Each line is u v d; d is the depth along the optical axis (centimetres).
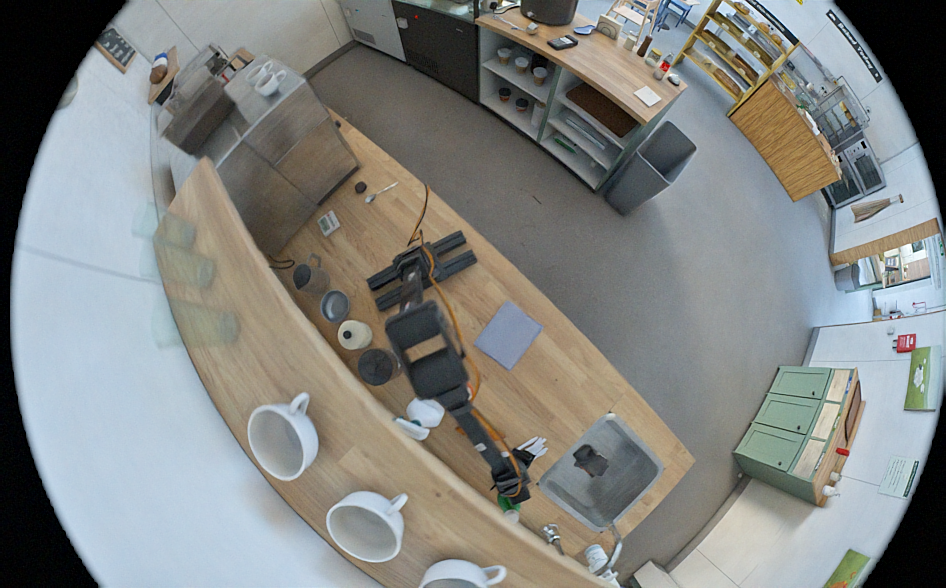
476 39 130.2
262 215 75.7
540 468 90.0
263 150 58.2
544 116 158.2
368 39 190.3
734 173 198.9
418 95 202.6
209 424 29.8
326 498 32.3
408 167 195.2
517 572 31.2
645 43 98.3
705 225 192.4
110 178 22.2
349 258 96.7
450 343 42.3
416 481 32.8
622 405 92.0
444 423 91.6
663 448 90.2
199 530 15.5
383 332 94.4
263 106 49.9
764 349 182.4
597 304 185.9
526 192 193.2
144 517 9.2
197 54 83.9
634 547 167.1
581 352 93.8
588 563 85.3
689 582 125.8
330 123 70.6
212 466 24.9
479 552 31.6
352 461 32.9
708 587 105.7
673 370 181.5
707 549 142.0
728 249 190.7
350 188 99.4
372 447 33.2
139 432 16.1
